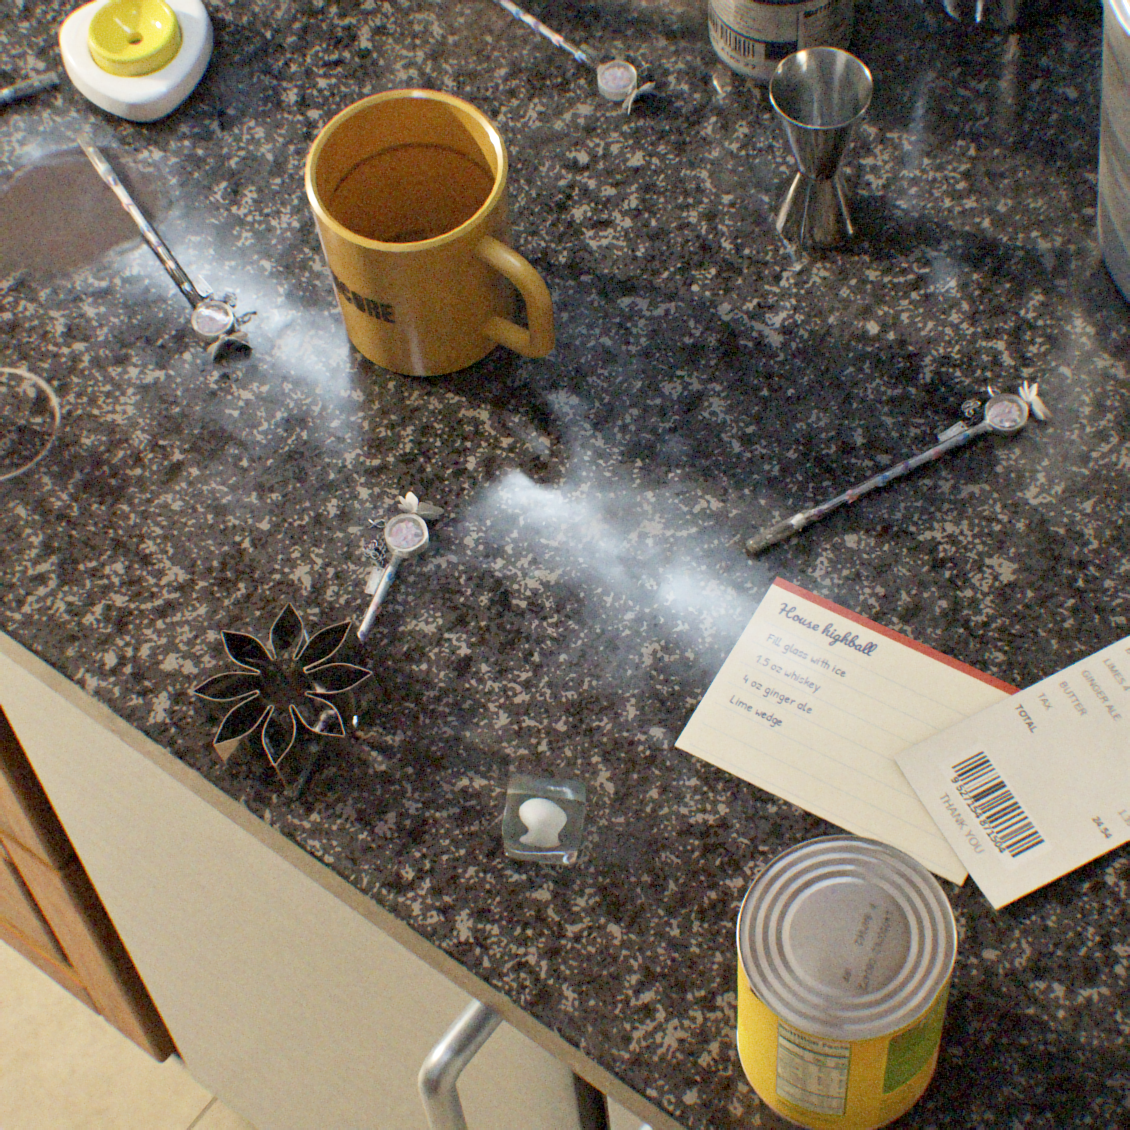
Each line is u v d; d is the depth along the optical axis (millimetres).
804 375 1186
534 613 1135
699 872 1074
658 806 1089
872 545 1143
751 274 1214
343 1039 1444
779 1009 938
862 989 940
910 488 1155
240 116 1274
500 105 1269
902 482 1157
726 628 1127
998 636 1118
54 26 1307
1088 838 1070
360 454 1178
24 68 1295
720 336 1199
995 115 1251
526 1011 1052
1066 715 1097
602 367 1194
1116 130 1113
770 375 1187
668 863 1076
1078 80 1259
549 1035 1055
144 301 1224
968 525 1145
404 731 1111
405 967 1237
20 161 1267
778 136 1252
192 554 1158
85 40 1278
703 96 1265
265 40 1296
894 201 1230
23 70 1294
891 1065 962
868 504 1153
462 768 1101
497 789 1096
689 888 1071
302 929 1315
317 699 1091
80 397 1200
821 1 1209
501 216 1133
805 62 1167
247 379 1200
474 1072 1303
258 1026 1572
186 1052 1805
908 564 1137
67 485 1178
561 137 1258
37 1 1315
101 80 1265
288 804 1098
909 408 1175
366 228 1206
